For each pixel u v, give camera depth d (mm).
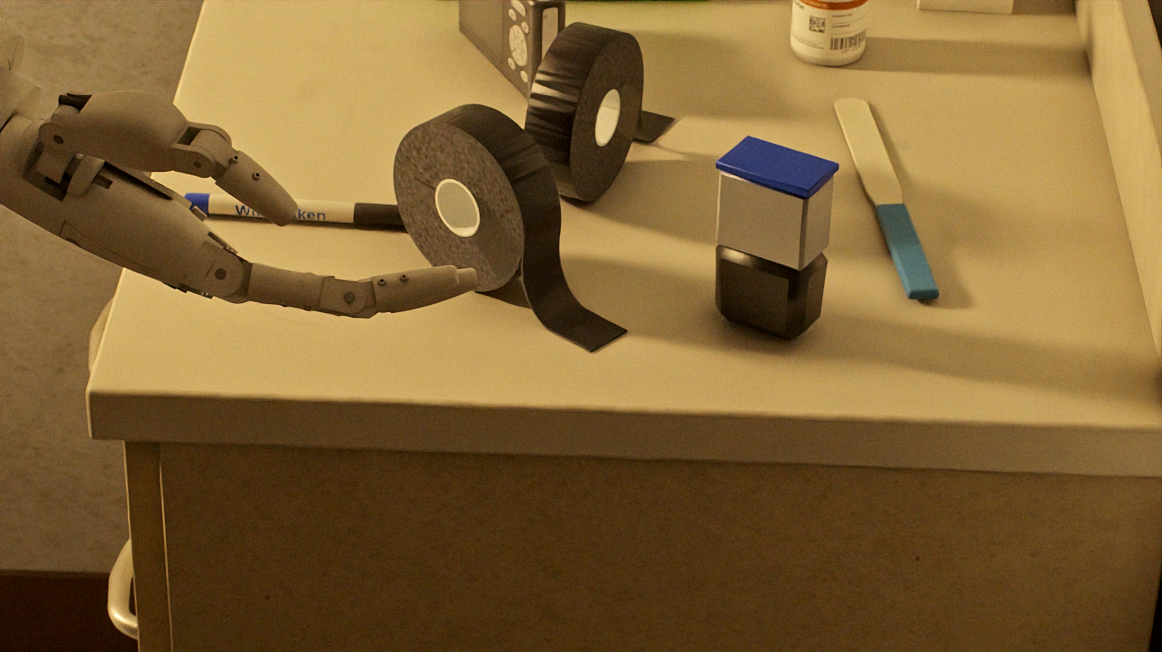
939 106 1573
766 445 1338
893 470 1349
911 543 1371
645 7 1660
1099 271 1438
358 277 1416
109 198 1039
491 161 1360
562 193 1464
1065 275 1434
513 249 1375
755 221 1349
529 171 1366
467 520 1370
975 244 1456
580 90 1427
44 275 2372
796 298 1360
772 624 1398
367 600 1396
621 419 1332
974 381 1356
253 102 1557
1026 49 1630
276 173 1496
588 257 1437
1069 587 1382
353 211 1450
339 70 1589
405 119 1546
